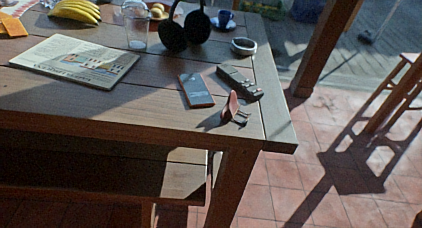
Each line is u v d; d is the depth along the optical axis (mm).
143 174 939
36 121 680
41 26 966
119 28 1048
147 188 901
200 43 1026
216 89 849
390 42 3402
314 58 2011
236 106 764
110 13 1132
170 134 702
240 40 1093
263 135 722
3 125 775
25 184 856
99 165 942
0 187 844
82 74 787
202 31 998
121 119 688
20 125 774
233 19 1290
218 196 942
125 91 773
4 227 1184
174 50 953
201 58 977
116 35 1004
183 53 984
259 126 747
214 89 847
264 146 725
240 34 1179
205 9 1330
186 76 858
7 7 1024
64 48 871
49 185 864
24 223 1206
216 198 953
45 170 901
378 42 3354
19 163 907
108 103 725
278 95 873
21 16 994
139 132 699
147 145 1037
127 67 848
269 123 763
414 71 1678
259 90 835
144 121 695
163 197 886
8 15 937
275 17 3464
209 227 1089
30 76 760
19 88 718
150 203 963
